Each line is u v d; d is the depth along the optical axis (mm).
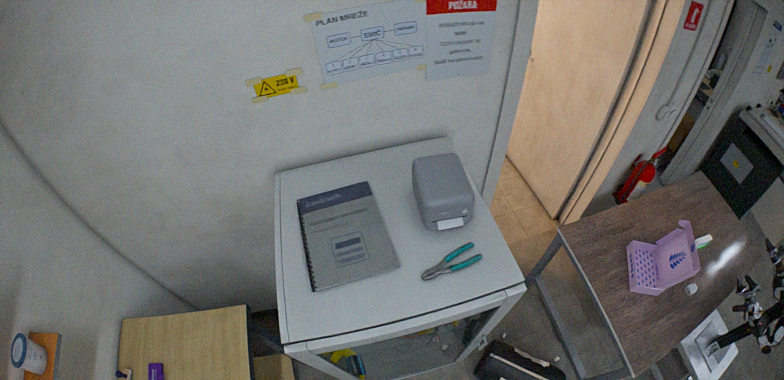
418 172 774
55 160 651
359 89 859
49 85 490
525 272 1982
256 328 1108
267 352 1698
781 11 806
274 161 970
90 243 890
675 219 1341
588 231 1362
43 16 359
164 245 1123
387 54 795
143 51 574
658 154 1451
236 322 981
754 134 1533
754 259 1050
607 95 1403
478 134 1115
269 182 1031
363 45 758
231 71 706
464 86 938
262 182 1023
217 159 896
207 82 705
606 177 1640
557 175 2056
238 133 852
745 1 2005
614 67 1289
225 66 691
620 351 988
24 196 559
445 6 721
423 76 877
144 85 638
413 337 1014
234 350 910
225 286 1488
